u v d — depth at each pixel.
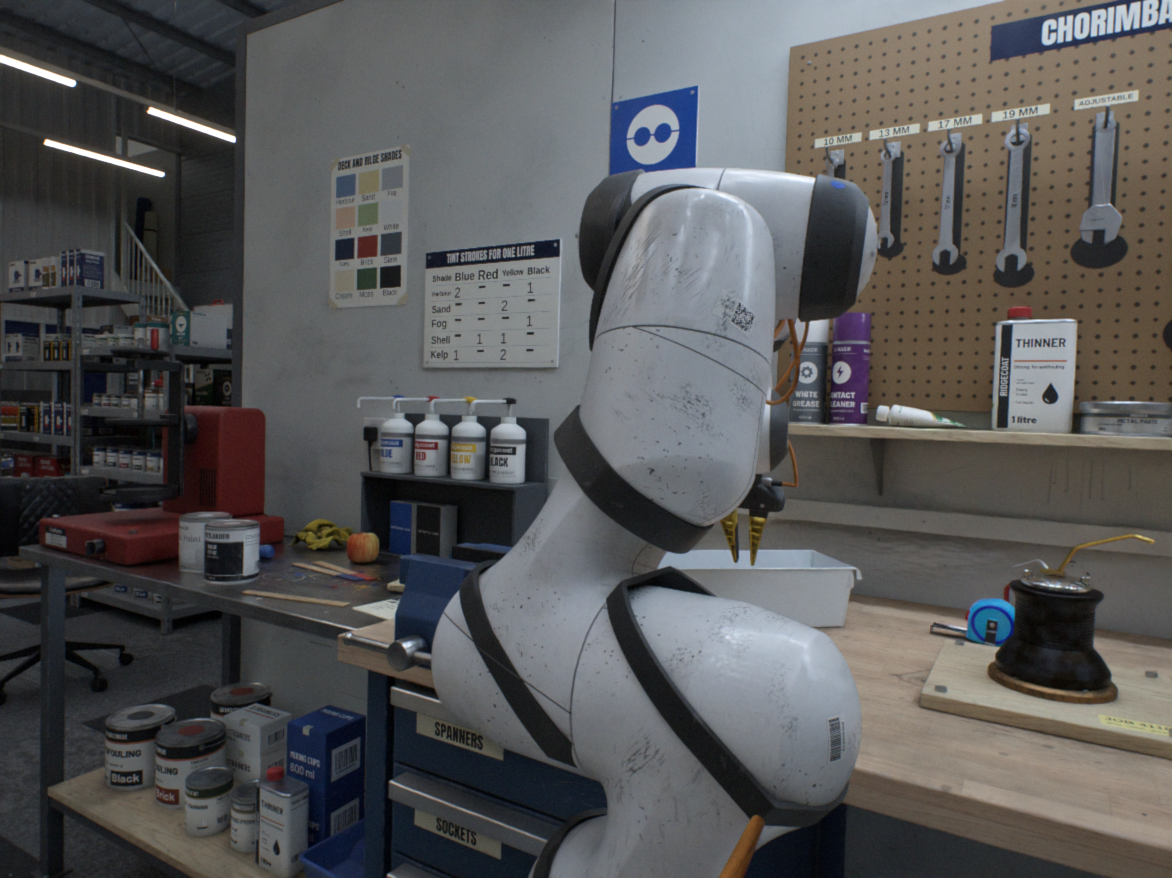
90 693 3.170
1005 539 1.318
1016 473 1.328
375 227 2.106
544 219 1.822
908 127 1.386
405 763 1.087
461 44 1.943
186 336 4.076
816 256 0.513
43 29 10.131
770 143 1.540
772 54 1.535
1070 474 1.287
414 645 0.852
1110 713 0.844
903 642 1.149
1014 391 1.229
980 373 1.333
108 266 11.485
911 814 0.711
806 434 1.363
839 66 1.446
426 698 1.010
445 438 1.864
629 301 0.444
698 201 0.452
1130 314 1.222
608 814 0.395
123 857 2.053
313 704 2.272
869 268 0.534
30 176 10.586
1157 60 1.199
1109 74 1.231
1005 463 1.336
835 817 1.426
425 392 2.024
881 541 1.444
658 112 1.658
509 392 1.883
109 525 1.849
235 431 2.013
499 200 1.889
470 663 0.434
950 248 1.305
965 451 1.368
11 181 10.397
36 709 2.994
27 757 2.599
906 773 0.726
